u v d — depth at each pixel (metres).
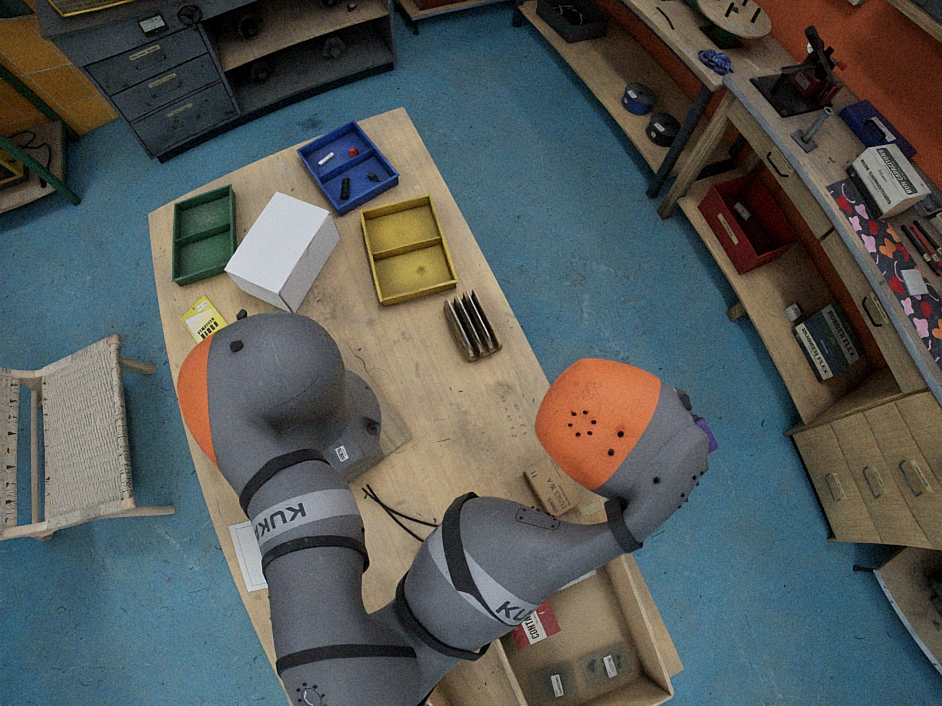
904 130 1.331
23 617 1.521
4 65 1.893
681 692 1.550
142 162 2.248
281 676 0.415
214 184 1.208
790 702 1.527
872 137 1.296
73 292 1.989
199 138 2.243
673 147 1.899
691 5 1.602
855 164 1.233
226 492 0.962
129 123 1.877
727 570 1.713
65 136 2.168
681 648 1.611
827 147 1.312
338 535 0.517
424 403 1.043
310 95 2.374
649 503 0.405
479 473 1.001
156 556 1.640
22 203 1.972
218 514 0.946
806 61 1.302
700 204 1.996
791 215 2.027
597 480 0.438
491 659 0.879
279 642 0.428
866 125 1.314
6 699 1.442
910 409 1.179
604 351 1.987
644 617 0.778
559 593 0.923
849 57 1.394
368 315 1.100
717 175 2.095
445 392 1.052
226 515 0.946
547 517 0.464
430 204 1.175
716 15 1.422
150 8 1.469
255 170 1.223
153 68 1.709
